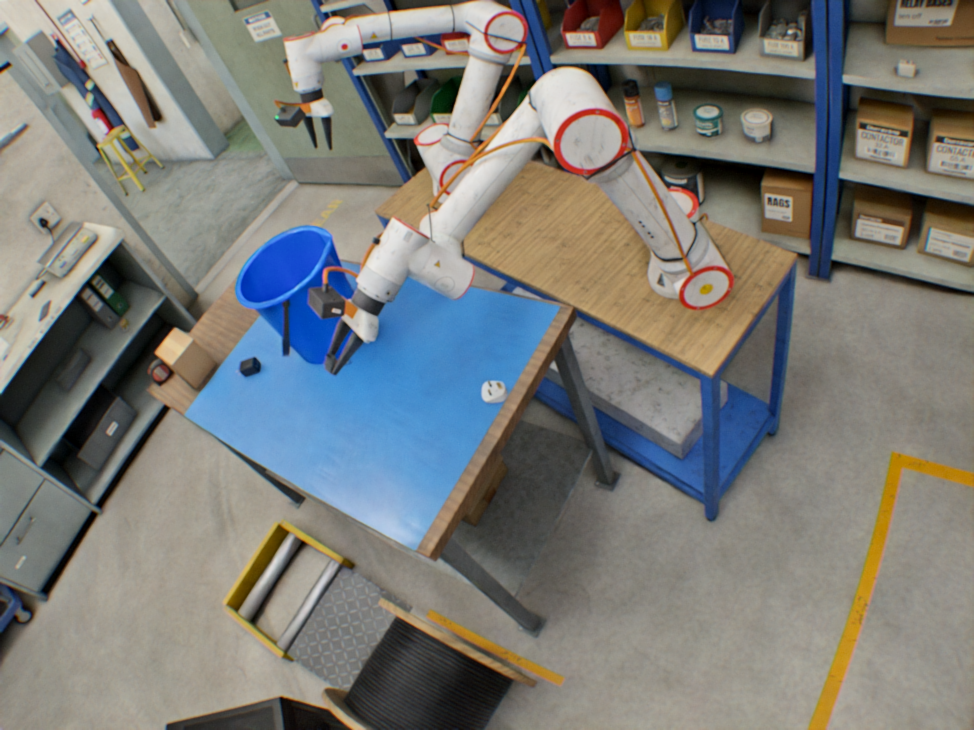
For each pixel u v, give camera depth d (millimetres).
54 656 2248
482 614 1866
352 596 1998
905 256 1944
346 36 1332
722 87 2251
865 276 2133
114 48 4243
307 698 1837
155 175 5478
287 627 1970
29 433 2600
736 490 1836
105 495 2773
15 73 2314
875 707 1268
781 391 1709
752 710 1396
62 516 2524
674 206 1026
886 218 1907
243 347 1719
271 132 3694
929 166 1623
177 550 2426
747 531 1740
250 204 4164
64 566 2588
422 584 1999
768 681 1431
